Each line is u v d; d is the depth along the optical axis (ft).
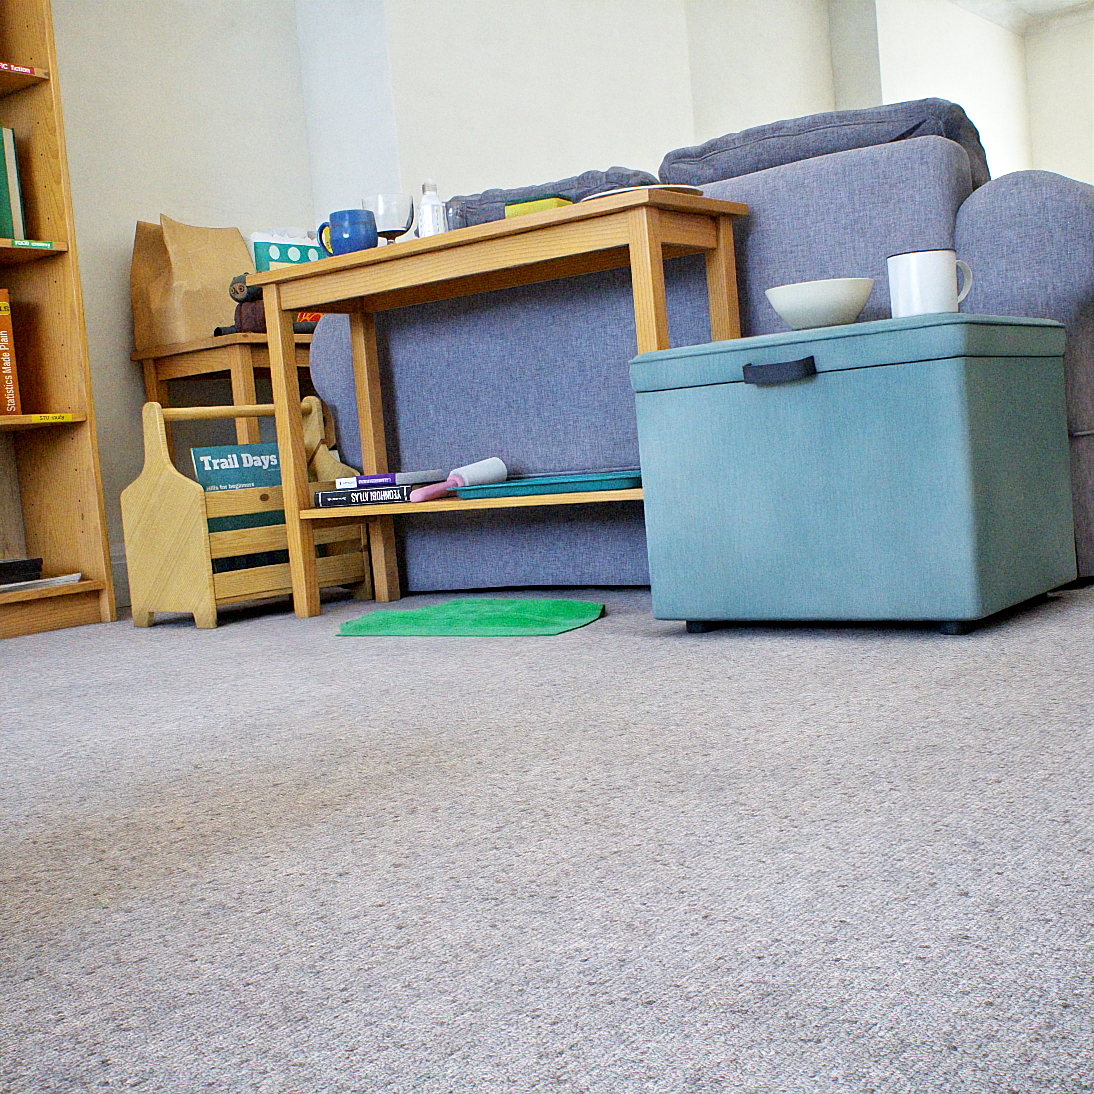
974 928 2.496
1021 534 6.084
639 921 2.685
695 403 6.322
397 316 9.430
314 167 12.503
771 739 4.168
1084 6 24.879
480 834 3.403
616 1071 2.052
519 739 4.490
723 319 7.610
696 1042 2.126
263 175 12.116
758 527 6.201
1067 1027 2.066
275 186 12.216
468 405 9.127
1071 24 25.188
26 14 9.521
